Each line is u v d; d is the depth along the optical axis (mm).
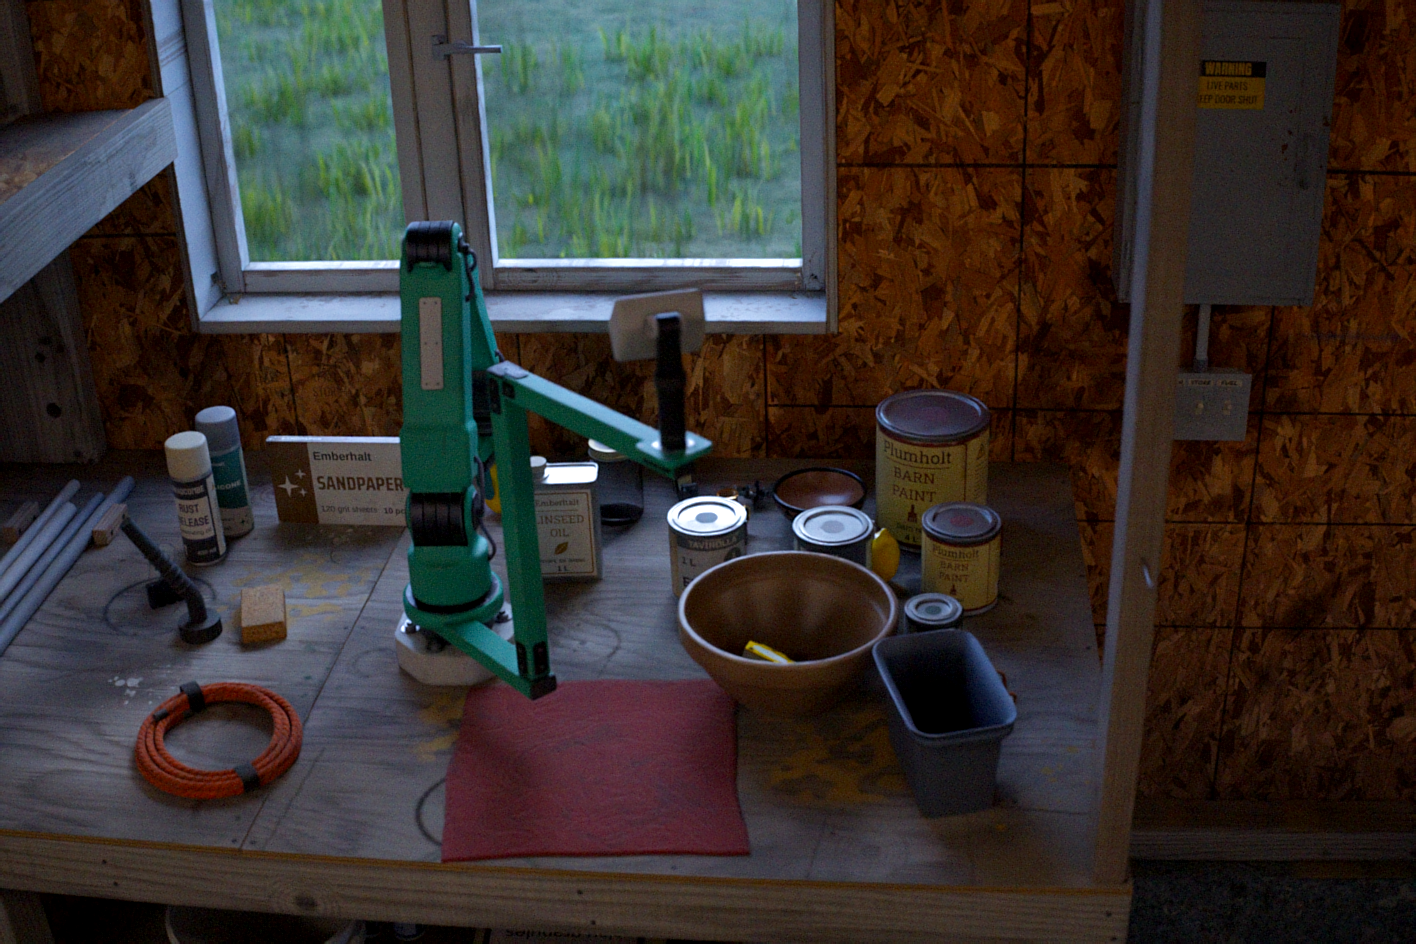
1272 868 3036
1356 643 2912
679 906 1979
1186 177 1526
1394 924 3040
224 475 2653
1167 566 2886
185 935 2378
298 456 2681
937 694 2144
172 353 2919
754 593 2337
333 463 2679
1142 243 1599
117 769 2166
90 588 2579
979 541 2361
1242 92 2392
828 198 2657
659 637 2400
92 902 2703
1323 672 2946
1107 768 1830
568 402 1892
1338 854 3025
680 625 2194
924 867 1945
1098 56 2509
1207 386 2682
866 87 2574
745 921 1978
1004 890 1912
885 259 2697
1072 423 2787
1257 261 2505
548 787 2107
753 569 2337
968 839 1985
